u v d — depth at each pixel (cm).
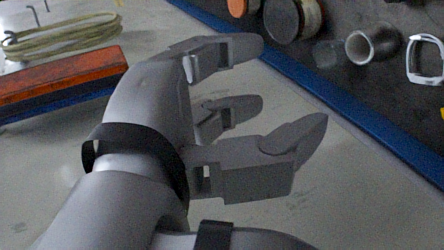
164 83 12.3
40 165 24.8
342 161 25.8
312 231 19.2
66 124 31.1
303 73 49.2
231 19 74.2
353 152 26.8
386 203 20.7
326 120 14.2
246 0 56.4
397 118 35.0
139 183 8.1
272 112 33.5
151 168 9.5
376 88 37.6
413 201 20.3
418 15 28.0
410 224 18.3
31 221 18.9
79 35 46.5
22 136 28.6
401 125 34.5
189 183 11.4
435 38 25.3
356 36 33.1
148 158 9.7
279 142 11.9
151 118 10.8
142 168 9.4
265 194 11.7
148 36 57.9
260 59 57.1
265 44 61.5
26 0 147.0
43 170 24.3
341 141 28.4
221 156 11.4
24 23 76.9
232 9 61.1
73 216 6.7
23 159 25.3
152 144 9.5
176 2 100.0
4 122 25.6
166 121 11.1
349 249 17.4
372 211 20.1
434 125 29.3
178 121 12.3
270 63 53.2
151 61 14.3
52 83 27.1
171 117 11.5
